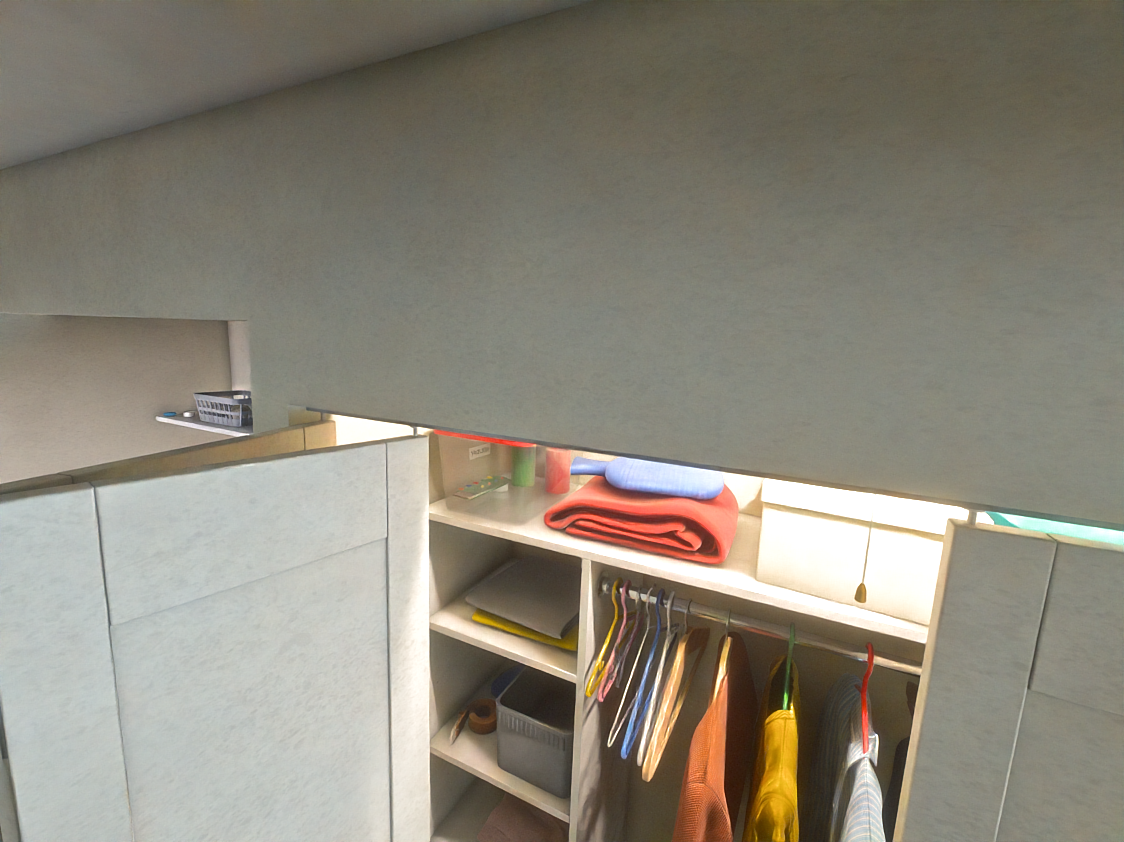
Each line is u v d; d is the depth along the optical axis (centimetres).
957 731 47.4
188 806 56.2
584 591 95.2
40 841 45.9
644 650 135.4
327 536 64.7
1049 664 43.6
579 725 99.5
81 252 105.7
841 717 87.6
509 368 61.2
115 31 60.2
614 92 51.4
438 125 61.5
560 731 105.7
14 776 44.0
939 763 48.4
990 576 44.8
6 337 157.6
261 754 62.1
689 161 48.9
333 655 68.4
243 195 79.7
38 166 109.5
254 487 56.9
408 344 68.1
